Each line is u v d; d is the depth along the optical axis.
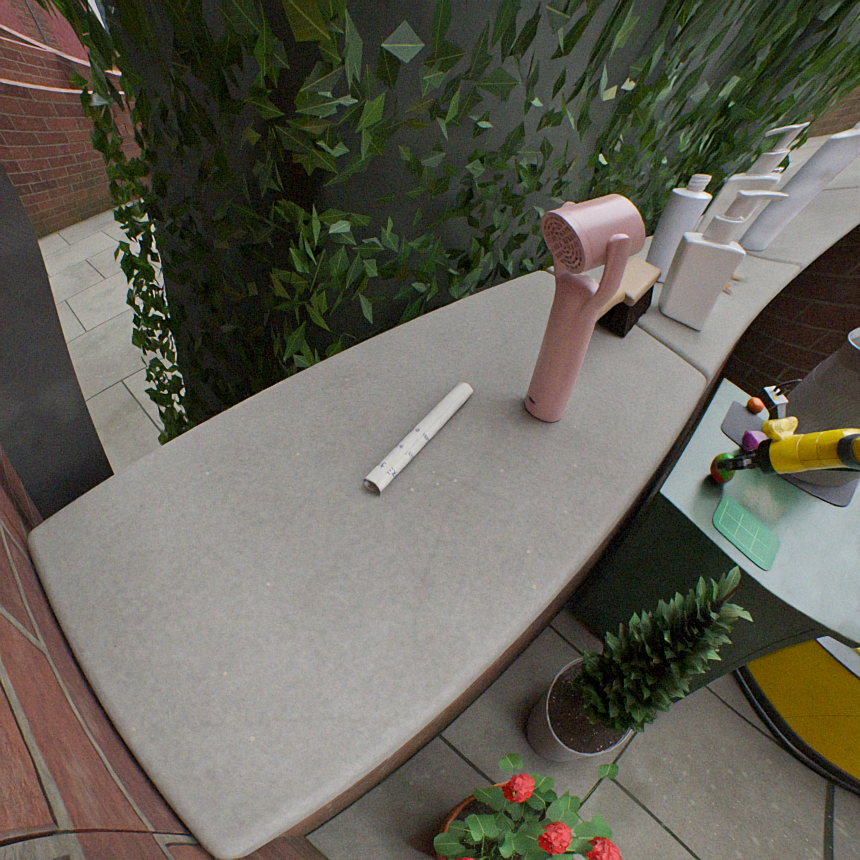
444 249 0.622
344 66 0.275
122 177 0.700
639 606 1.123
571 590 1.120
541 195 0.673
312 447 0.369
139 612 0.283
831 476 0.916
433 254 0.542
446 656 0.274
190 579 0.299
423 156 0.435
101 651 0.264
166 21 0.457
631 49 0.582
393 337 0.458
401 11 0.342
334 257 0.465
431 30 0.307
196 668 0.264
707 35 0.696
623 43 0.485
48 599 0.308
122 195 0.739
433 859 0.944
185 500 0.336
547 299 0.531
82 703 0.222
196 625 0.281
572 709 1.002
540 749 1.077
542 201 0.686
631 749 1.094
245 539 0.319
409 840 0.981
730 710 1.139
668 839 0.945
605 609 1.236
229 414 0.389
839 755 0.999
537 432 0.387
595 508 0.341
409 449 0.357
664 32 0.541
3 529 0.269
